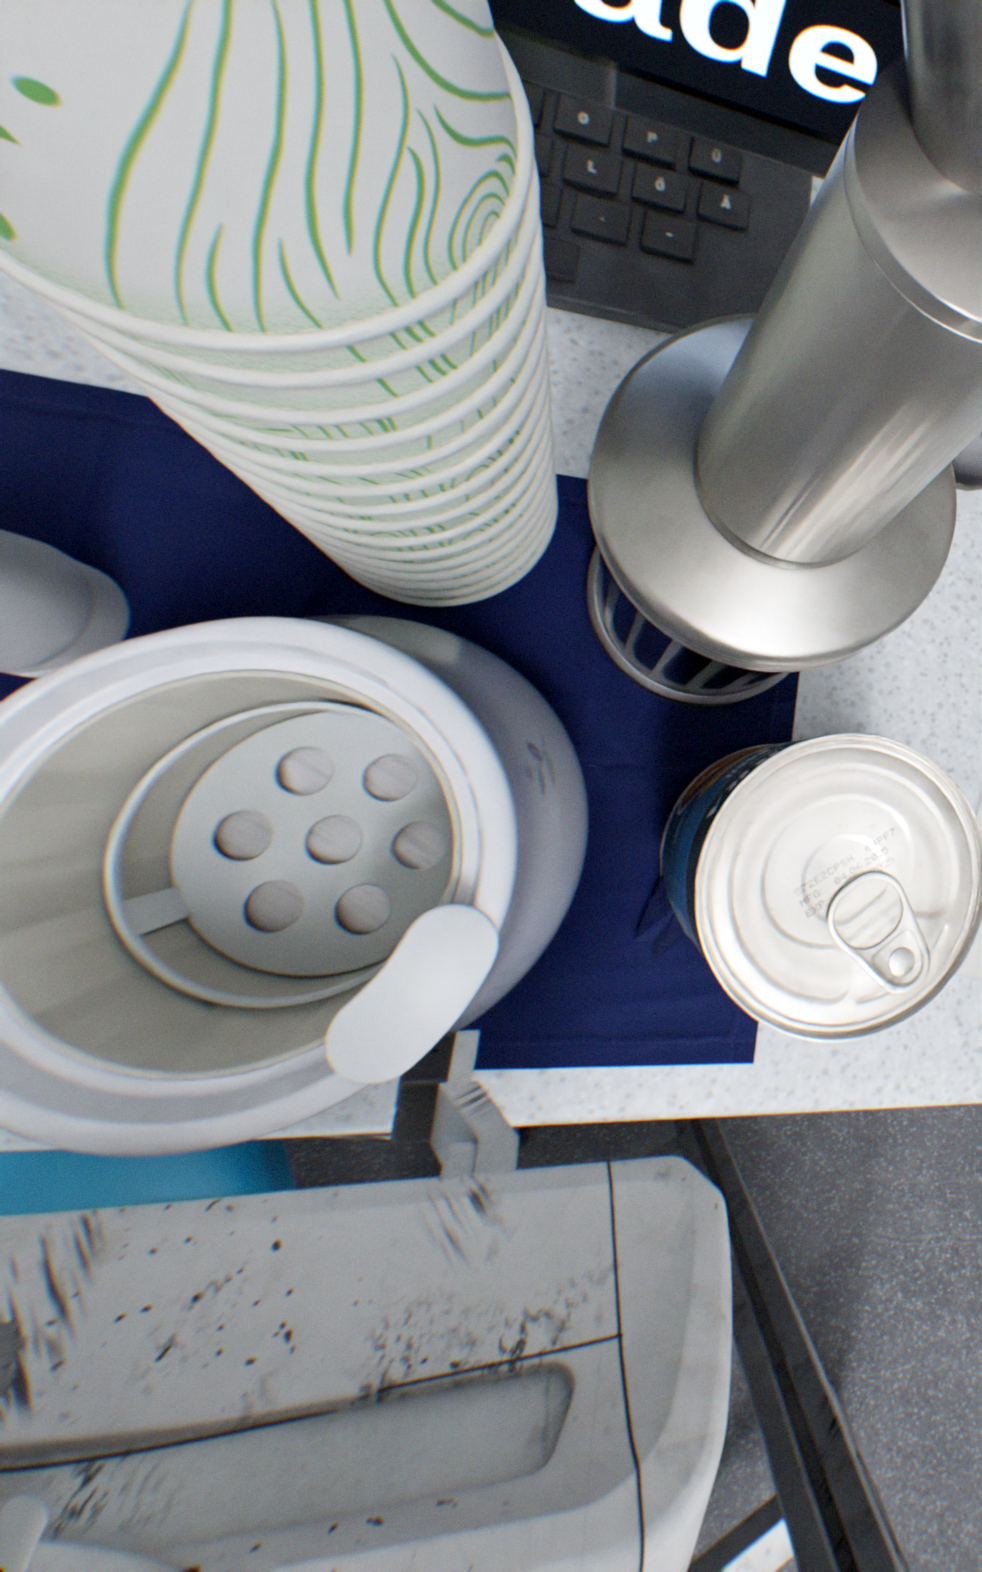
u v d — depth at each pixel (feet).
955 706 1.351
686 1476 0.449
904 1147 3.635
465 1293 0.514
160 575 0.997
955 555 1.390
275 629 0.623
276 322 0.427
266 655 0.646
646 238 1.231
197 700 0.678
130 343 0.448
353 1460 0.440
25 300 0.991
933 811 0.932
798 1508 1.452
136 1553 0.382
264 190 0.355
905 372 0.403
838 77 0.651
